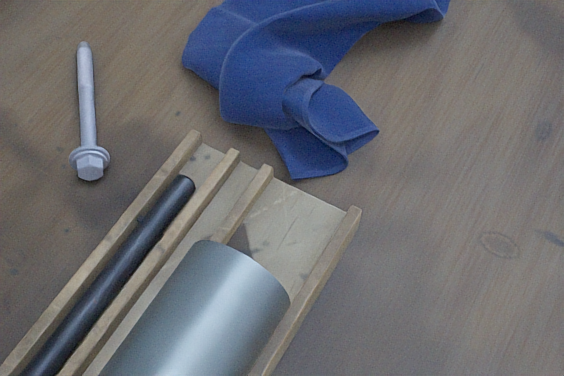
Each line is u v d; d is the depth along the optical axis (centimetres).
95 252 33.4
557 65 41.9
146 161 38.4
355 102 39.4
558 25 43.7
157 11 44.6
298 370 32.2
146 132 39.5
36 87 41.3
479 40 43.1
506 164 38.2
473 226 36.1
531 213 36.5
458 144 38.9
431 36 43.3
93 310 31.7
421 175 37.8
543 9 44.4
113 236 33.8
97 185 37.6
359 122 38.3
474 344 32.8
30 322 33.5
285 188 36.3
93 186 37.6
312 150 38.3
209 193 35.2
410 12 40.5
